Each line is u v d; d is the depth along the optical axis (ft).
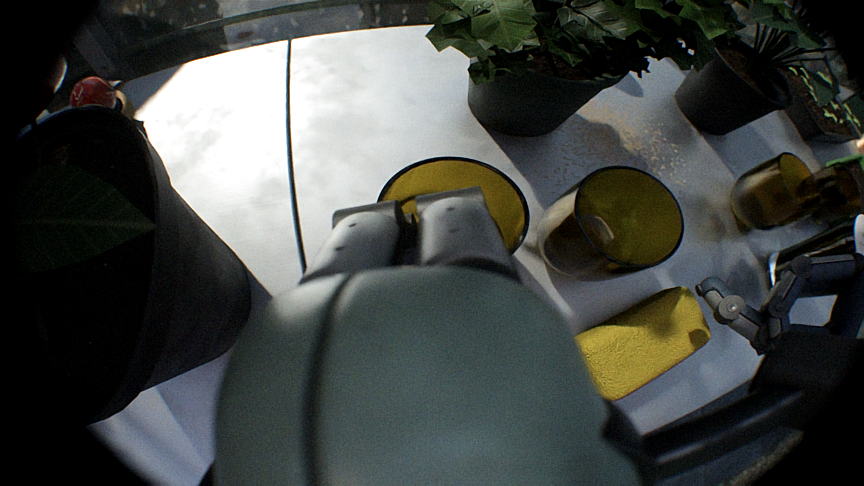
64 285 0.324
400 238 0.322
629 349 0.748
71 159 0.389
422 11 1.986
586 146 1.085
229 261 0.691
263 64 1.069
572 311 0.900
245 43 2.883
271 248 0.867
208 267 0.535
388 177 0.970
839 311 0.463
